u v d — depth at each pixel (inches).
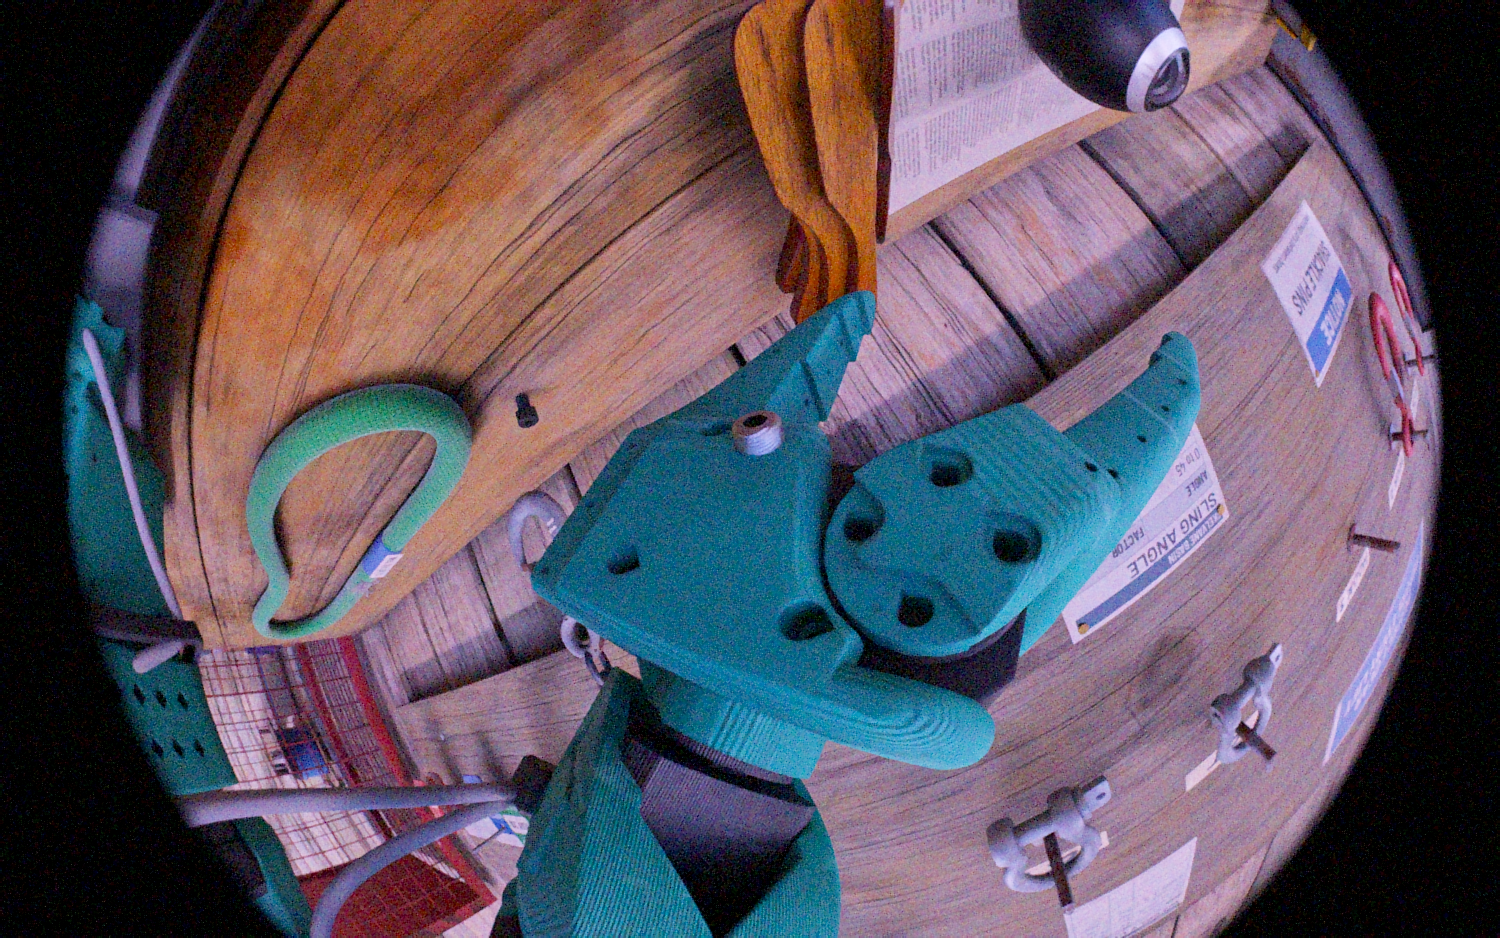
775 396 3.08
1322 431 4.59
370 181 3.13
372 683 20.68
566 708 12.26
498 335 6.98
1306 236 4.48
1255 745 2.86
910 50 4.90
